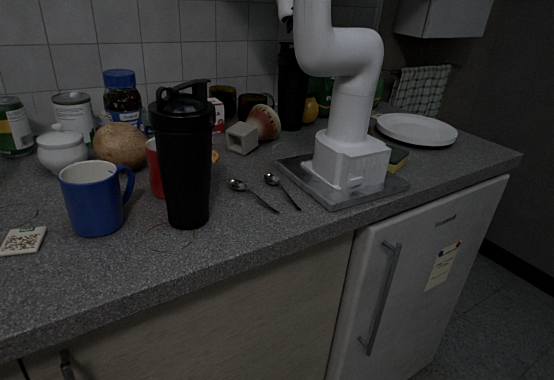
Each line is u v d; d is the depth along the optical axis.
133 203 0.662
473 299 1.789
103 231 0.569
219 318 0.665
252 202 0.695
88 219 0.551
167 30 0.943
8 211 0.614
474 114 1.966
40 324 0.430
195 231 0.605
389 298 0.940
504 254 1.997
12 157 0.774
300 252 0.712
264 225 0.633
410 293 1.002
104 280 0.497
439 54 1.614
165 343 0.616
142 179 0.739
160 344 0.610
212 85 1.077
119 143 0.712
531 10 1.652
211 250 0.566
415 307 1.069
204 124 0.518
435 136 1.038
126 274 0.509
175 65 0.993
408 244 0.865
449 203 0.891
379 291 0.890
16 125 0.748
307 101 1.057
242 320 0.705
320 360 0.968
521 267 1.937
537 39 1.658
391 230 0.791
